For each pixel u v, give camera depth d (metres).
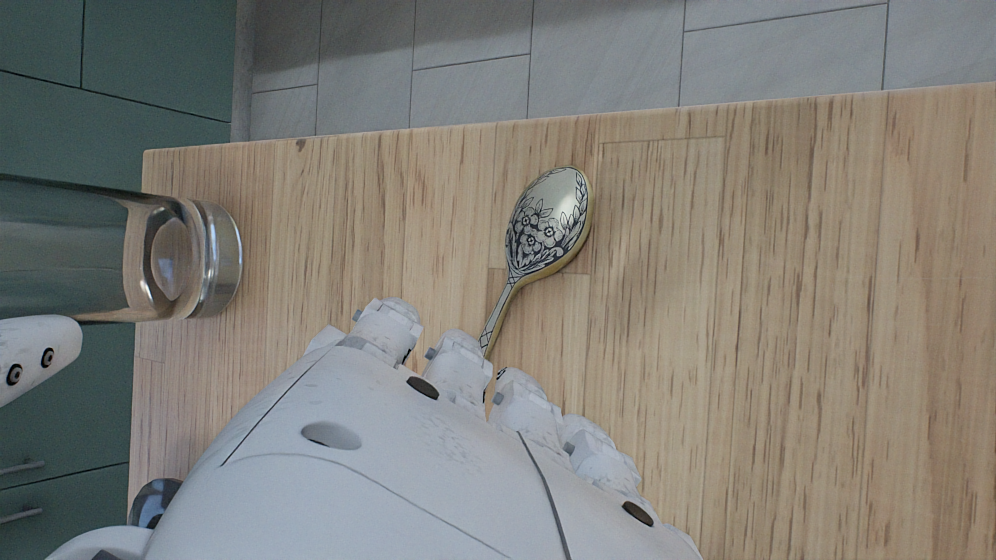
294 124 1.677
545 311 0.235
